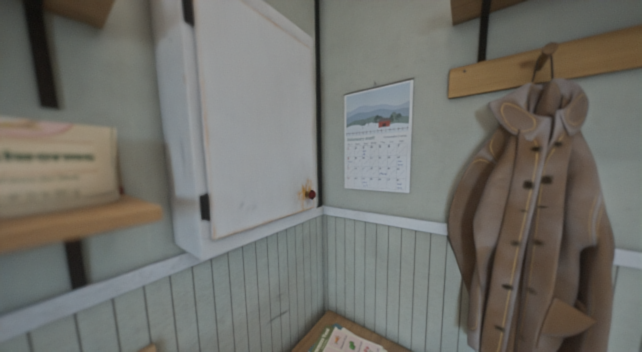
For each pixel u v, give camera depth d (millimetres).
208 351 591
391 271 852
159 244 486
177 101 411
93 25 378
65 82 360
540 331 472
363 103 849
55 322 362
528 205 501
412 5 711
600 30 487
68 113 365
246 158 480
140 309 459
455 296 722
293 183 616
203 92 395
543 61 500
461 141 669
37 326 342
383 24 774
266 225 552
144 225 461
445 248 724
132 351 451
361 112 858
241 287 669
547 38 537
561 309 488
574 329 474
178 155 436
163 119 466
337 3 876
